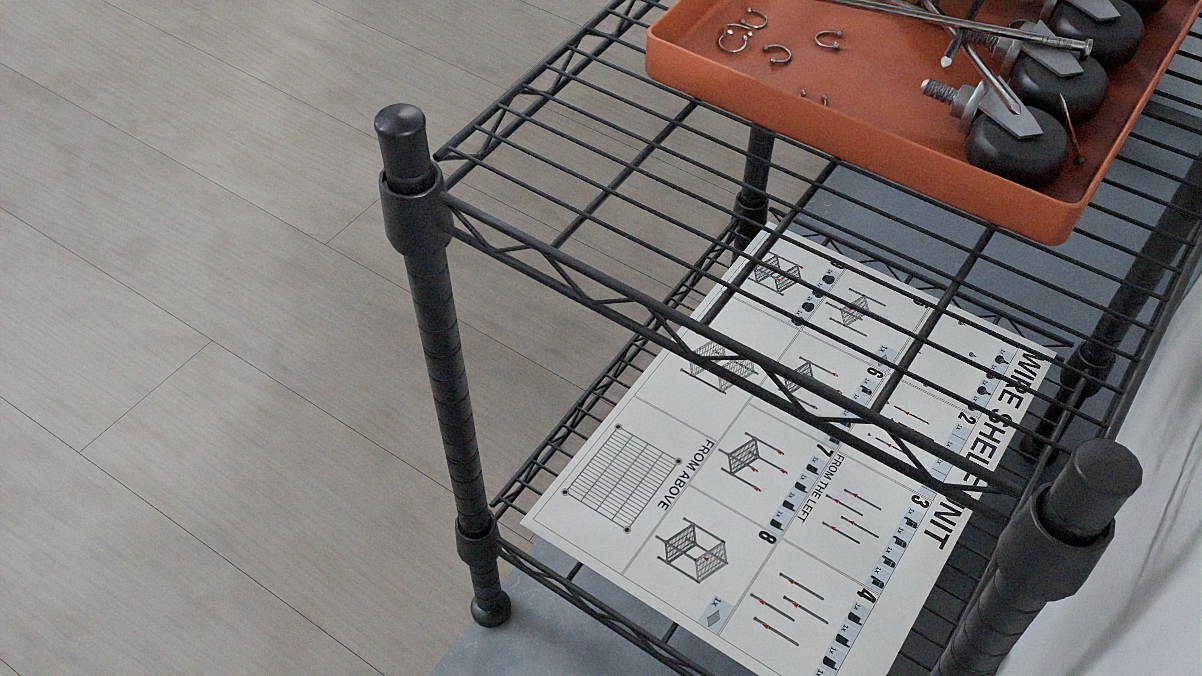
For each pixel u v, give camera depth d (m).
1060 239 0.527
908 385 0.951
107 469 1.087
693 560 0.842
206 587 1.006
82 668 0.958
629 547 0.849
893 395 0.944
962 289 1.244
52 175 1.357
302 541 1.036
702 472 0.893
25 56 1.507
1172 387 0.725
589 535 0.856
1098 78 0.571
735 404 0.937
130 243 1.284
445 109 1.443
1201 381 0.618
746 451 0.906
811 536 0.856
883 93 0.605
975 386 0.950
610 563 0.840
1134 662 0.413
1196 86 1.411
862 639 0.802
